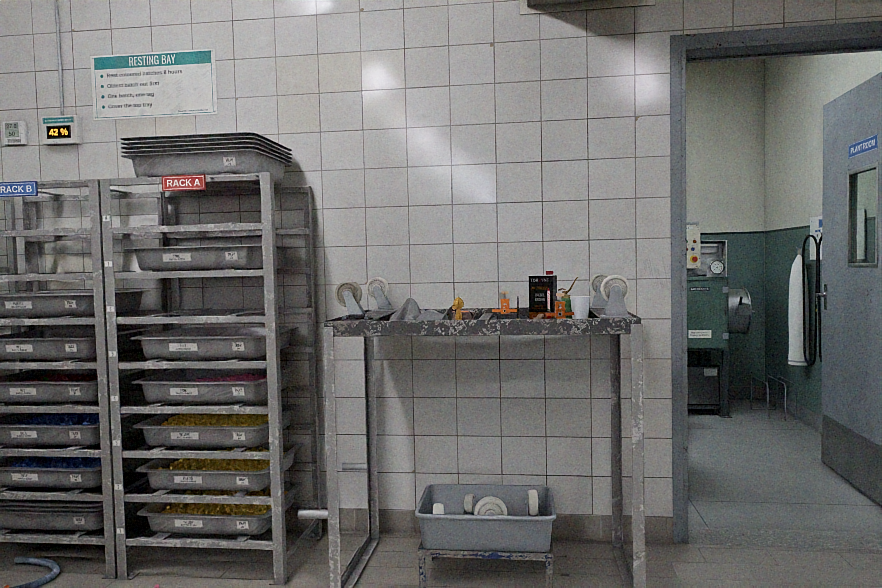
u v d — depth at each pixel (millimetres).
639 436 2299
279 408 2668
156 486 2789
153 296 3262
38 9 3264
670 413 2975
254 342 2705
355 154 3099
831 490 3633
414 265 3089
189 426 2733
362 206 3107
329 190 3123
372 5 3054
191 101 3184
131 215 3257
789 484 3740
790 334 4992
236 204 3185
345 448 3175
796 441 4601
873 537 3024
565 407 3033
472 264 3055
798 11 2826
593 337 3001
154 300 3262
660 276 2951
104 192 2700
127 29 3211
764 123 5877
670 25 2894
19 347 2830
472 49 3006
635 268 2963
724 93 5903
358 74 3078
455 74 3022
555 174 2987
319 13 3088
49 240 3253
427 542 2526
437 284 3080
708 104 5924
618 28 2922
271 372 2647
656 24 2901
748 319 5396
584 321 2307
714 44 2871
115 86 3230
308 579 2730
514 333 2340
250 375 3096
